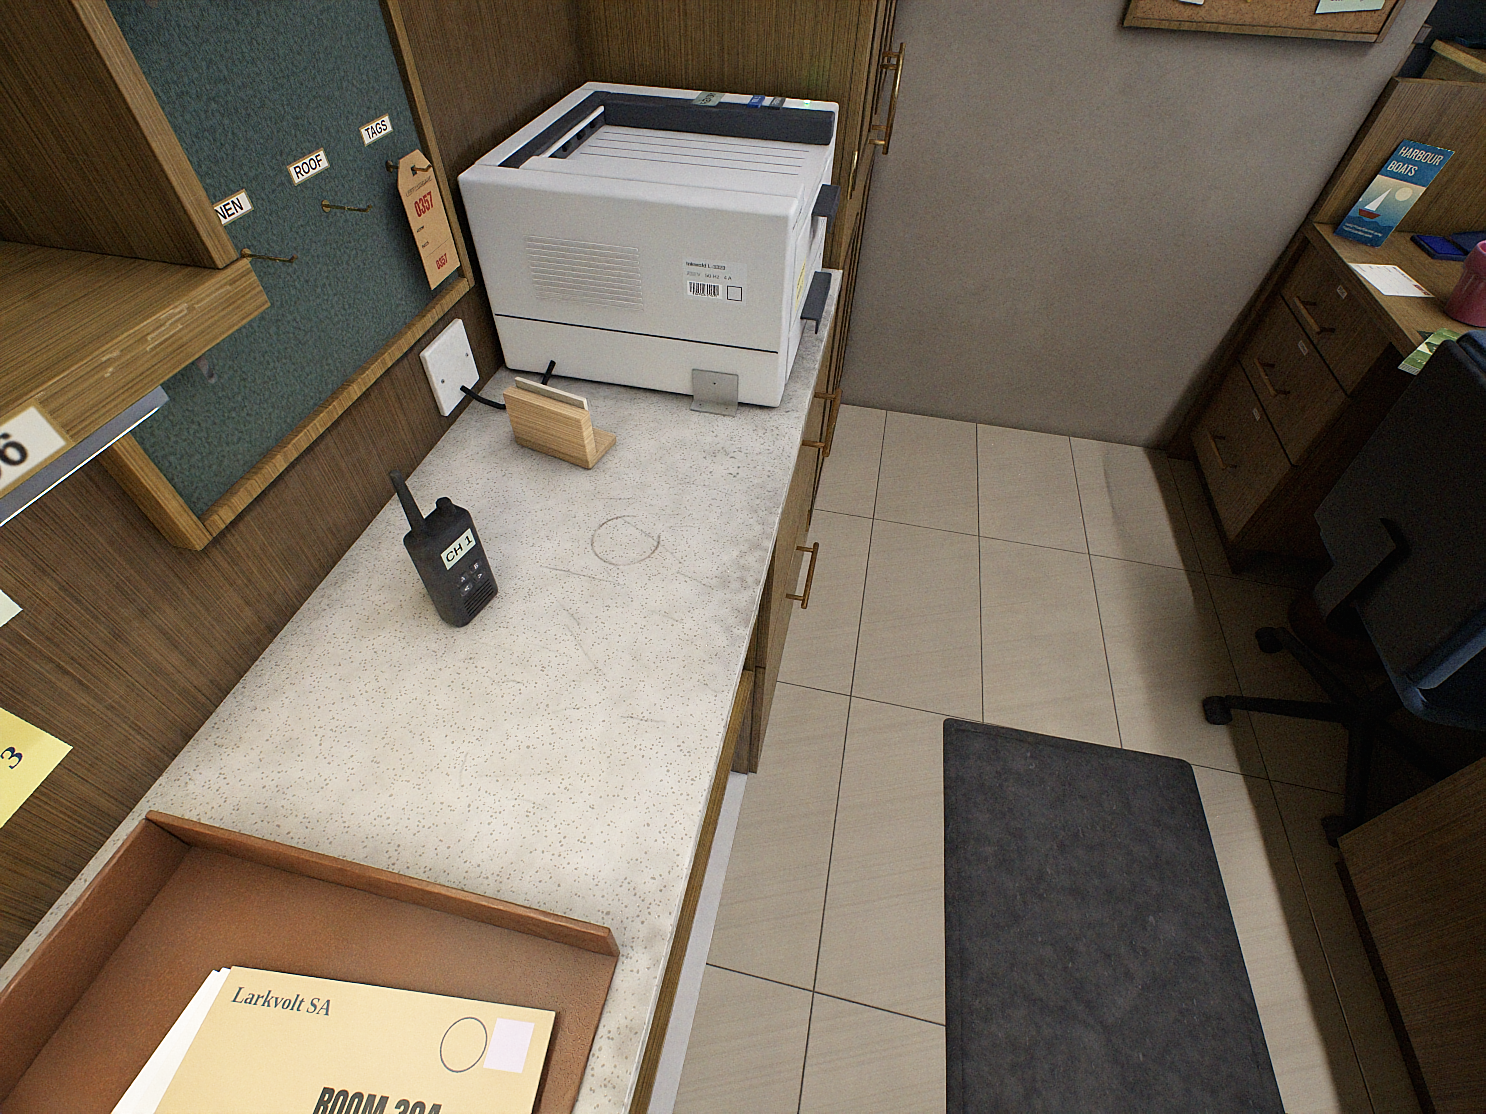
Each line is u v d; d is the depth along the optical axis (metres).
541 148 0.837
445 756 0.572
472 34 0.780
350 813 0.539
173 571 0.537
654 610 0.680
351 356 0.661
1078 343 2.104
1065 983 1.244
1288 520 1.769
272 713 0.596
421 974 0.462
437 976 0.461
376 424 0.735
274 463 0.582
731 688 0.621
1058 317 2.060
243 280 0.266
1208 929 1.308
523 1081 0.417
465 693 0.613
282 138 0.547
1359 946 1.298
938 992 1.235
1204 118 1.645
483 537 0.742
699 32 0.986
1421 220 1.664
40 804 0.471
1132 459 2.266
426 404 0.814
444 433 0.860
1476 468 1.024
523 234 0.800
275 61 0.530
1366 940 1.294
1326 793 1.501
